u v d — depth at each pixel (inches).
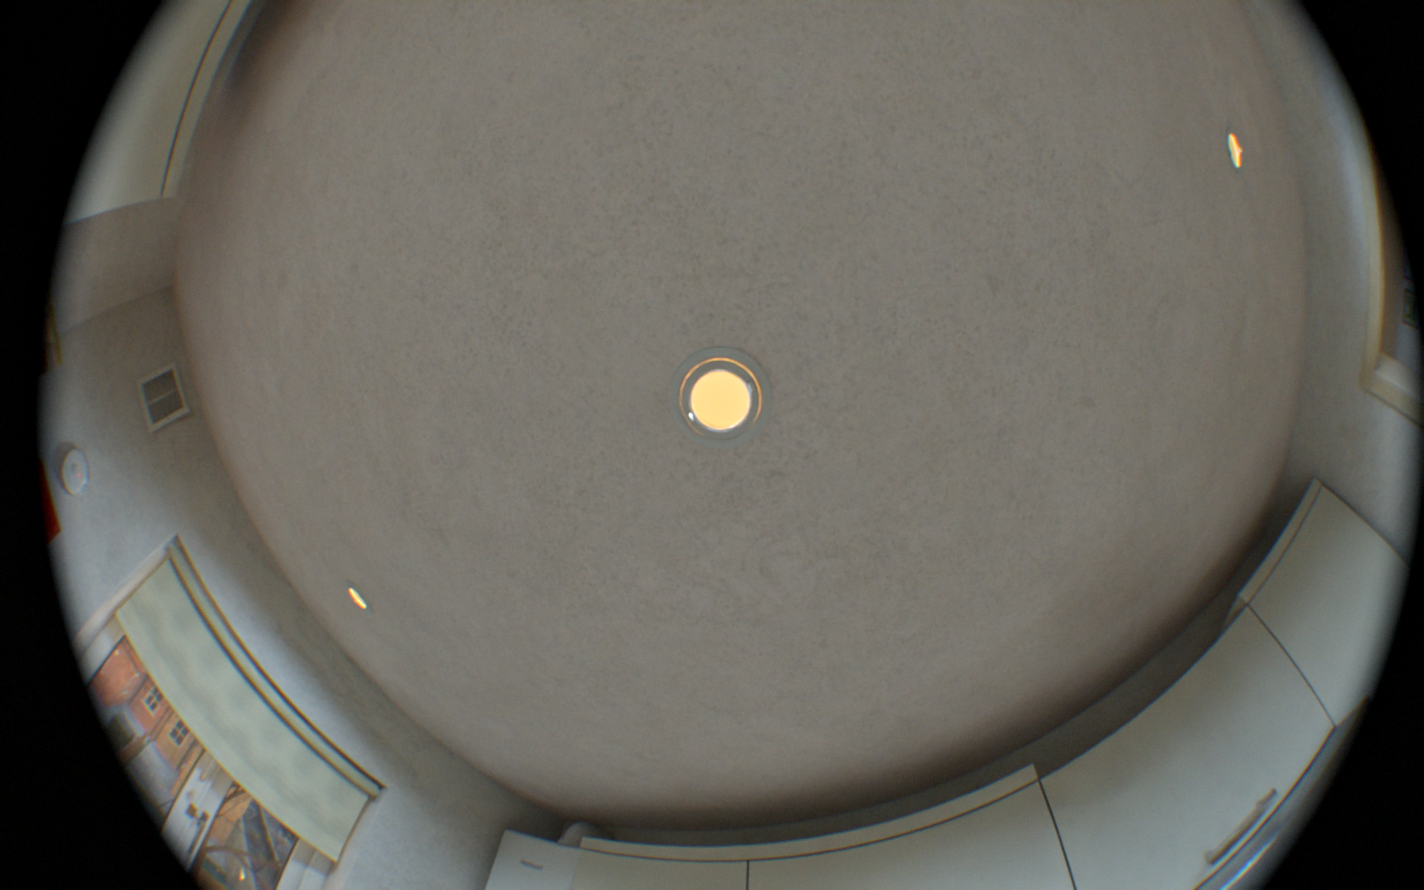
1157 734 10.48
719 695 18.94
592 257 11.33
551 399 13.09
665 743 21.91
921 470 13.39
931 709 19.65
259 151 8.17
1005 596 15.76
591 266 11.43
